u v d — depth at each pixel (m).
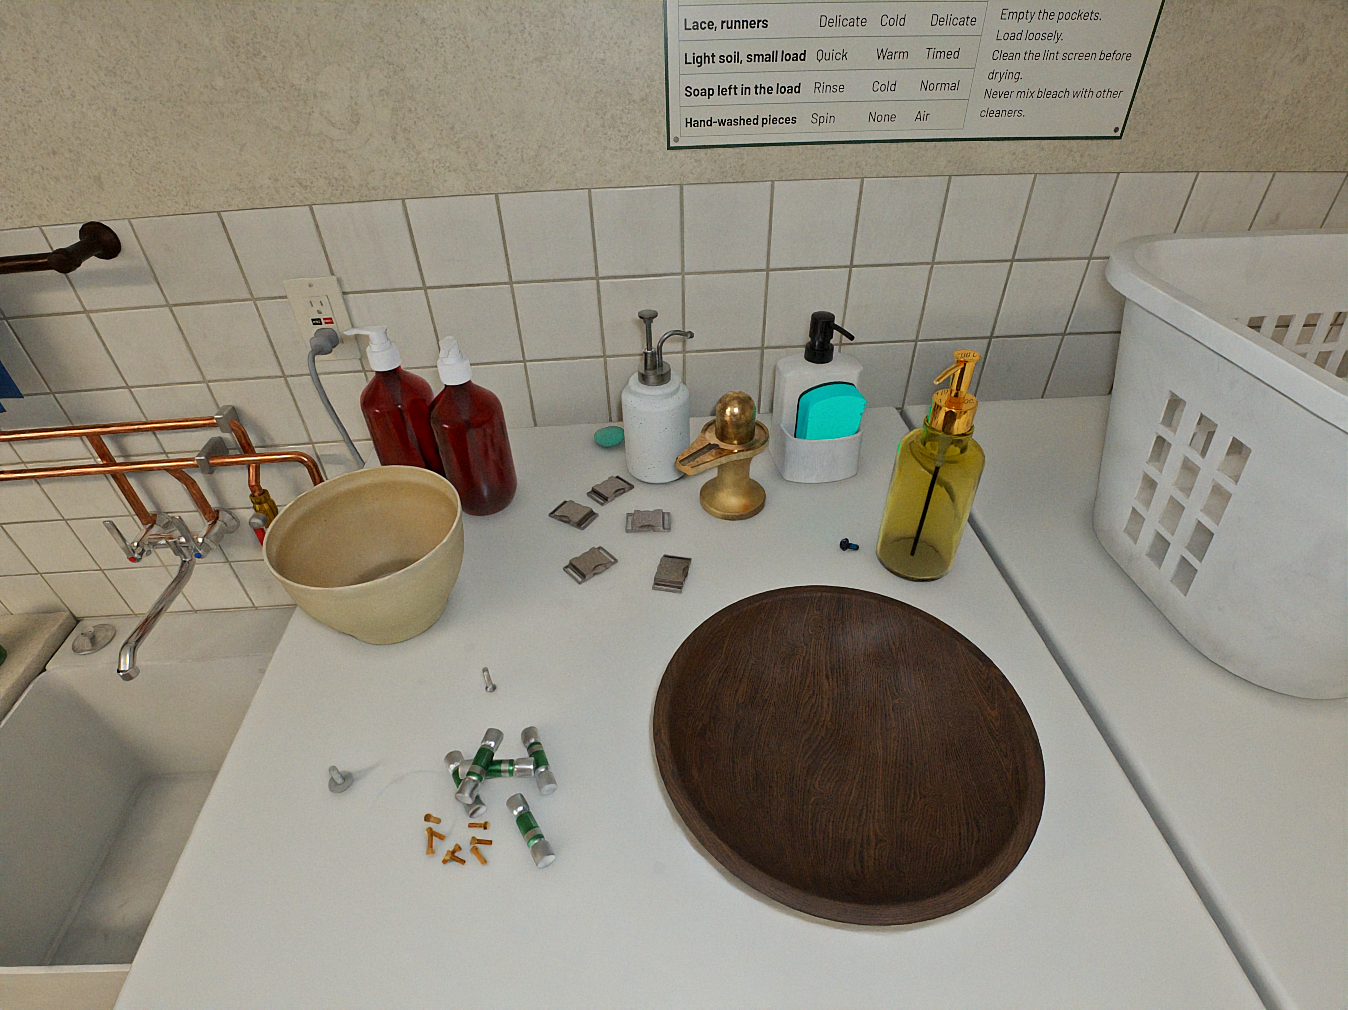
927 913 0.354
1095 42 0.734
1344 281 0.637
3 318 0.840
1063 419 0.865
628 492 0.766
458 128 0.750
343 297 0.858
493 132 0.756
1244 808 0.461
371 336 0.666
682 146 0.777
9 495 1.007
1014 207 0.848
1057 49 0.737
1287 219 0.878
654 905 0.427
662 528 0.708
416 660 0.586
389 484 0.638
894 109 0.767
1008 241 0.876
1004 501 0.737
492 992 0.390
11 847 0.986
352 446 0.900
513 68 0.718
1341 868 0.425
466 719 0.538
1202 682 0.545
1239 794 0.469
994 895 0.424
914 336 0.953
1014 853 0.377
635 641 0.597
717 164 0.794
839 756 0.493
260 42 0.684
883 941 0.406
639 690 0.556
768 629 0.540
